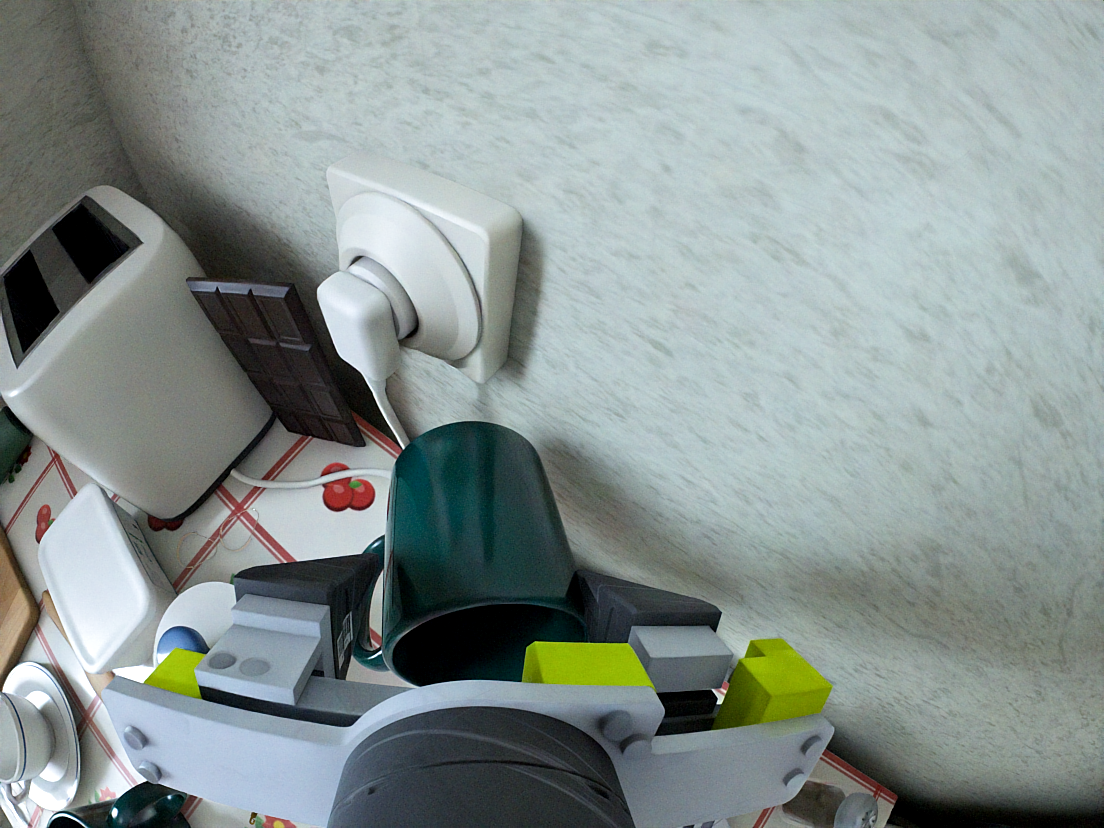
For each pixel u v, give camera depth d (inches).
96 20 3.87
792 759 3.20
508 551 5.74
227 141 6.89
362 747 2.54
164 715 2.46
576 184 4.27
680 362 5.49
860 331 3.51
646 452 7.49
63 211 7.45
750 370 4.85
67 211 7.38
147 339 7.35
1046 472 2.65
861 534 5.44
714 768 3.06
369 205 5.19
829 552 6.21
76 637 8.00
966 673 5.49
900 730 8.73
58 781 7.51
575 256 5.15
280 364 9.48
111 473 8.29
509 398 8.94
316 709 2.93
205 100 5.92
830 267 3.26
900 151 2.02
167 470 9.83
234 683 2.82
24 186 7.12
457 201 4.97
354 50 3.85
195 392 9.41
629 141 3.50
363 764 2.34
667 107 2.99
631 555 11.20
